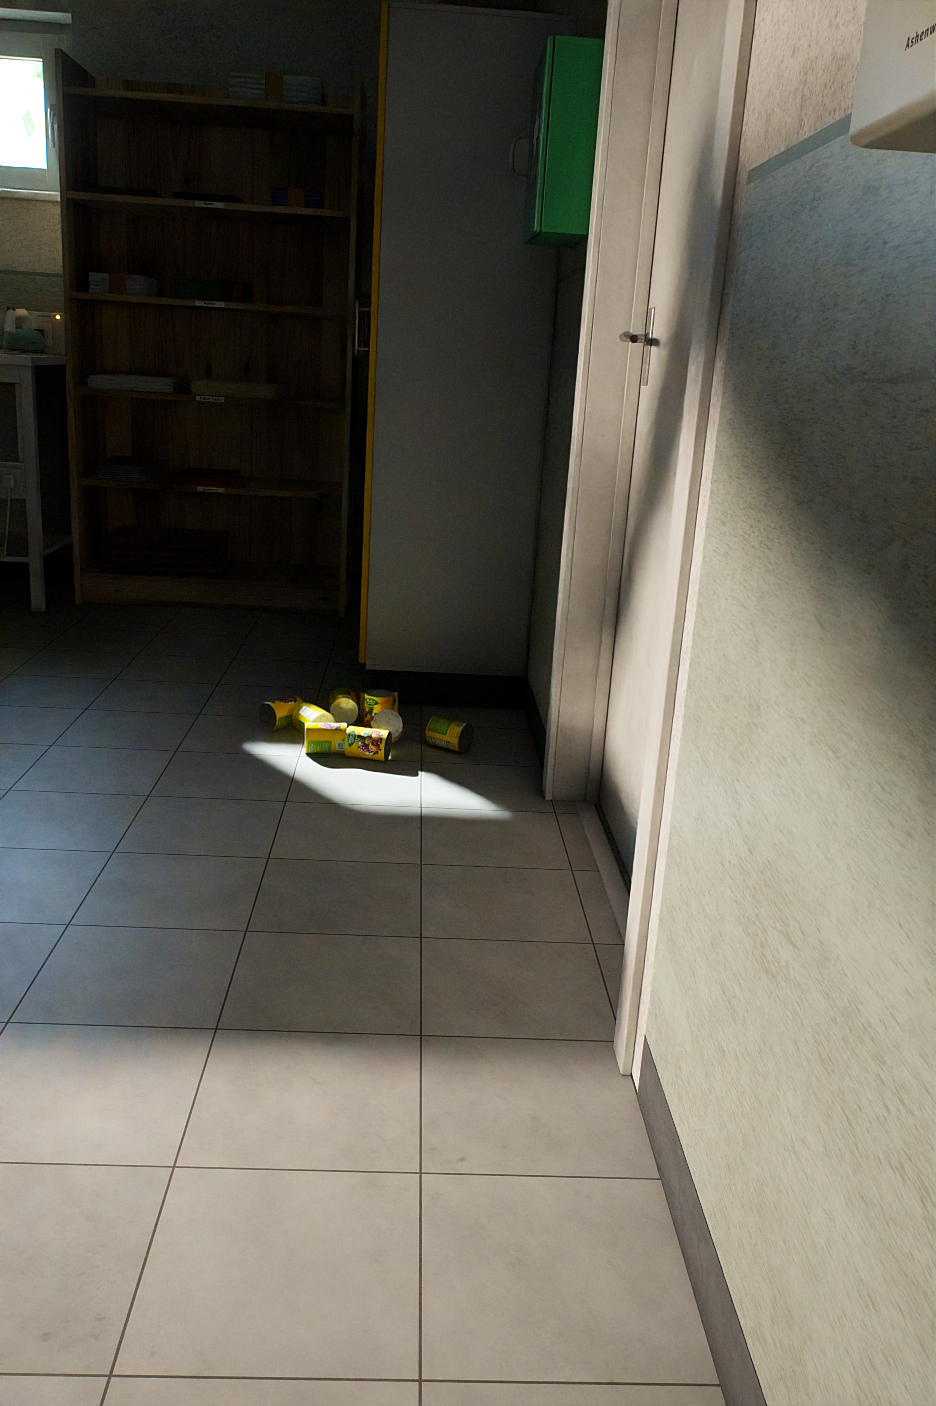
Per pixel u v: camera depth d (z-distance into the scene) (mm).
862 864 858
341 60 4181
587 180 2345
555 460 2879
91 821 2381
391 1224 1331
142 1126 1470
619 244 2312
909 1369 745
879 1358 790
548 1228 1340
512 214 2942
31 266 4342
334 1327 1186
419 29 2813
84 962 1845
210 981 1813
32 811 2412
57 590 4494
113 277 4013
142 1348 1147
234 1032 1683
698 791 1342
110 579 4300
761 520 1147
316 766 2776
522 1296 1240
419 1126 1503
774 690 1082
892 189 861
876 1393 792
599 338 2363
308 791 2616
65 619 4047
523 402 3078
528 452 3116
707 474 1372
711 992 1247
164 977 1816
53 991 1758
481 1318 1208
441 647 3264
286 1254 1277
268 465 4575
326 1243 1297
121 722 3004
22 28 4235
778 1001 1030
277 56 4170
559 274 2987
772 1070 1037
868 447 884
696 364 1385
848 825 888
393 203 2924
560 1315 1218
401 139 2882
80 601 4289
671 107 2203
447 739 2915
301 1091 1559
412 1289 1240
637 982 1596
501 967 1910
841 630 921
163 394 4091
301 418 4527
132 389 4112
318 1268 1261
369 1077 1598
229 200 3953
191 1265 1254
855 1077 852
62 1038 1643
